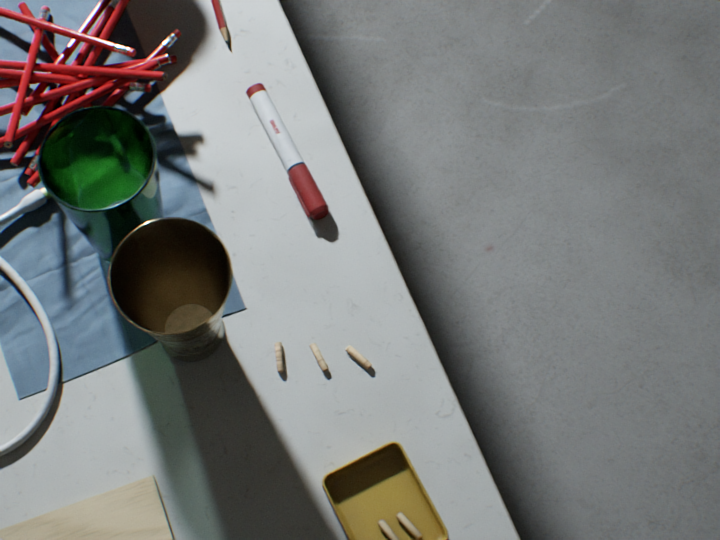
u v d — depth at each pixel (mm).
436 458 1149
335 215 1229
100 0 1301
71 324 1196
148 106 1270
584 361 2013
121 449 1157
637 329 2029
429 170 2127
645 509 1935
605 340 2024
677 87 2170
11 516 1138
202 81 1280
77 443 1159
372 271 1209
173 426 1163
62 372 1181
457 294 2054
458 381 2006
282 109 1268
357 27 2220
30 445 1159
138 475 1148
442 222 2096
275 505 1137
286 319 1195
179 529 1132
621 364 2011
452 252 2078
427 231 2091
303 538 1127
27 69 1235
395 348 1184
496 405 1992
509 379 2006
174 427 1162
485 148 2139
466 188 2115
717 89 2168
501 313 2042
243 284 1207
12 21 1305
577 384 2001
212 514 1136
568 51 2197
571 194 2108
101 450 1157
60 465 1153
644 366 2009
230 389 1173
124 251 1070
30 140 1243
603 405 1989
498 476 1955
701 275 2057
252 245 1220
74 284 1209
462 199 2109
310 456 1151
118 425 1164
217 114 1267
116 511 1125
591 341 2024
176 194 1238
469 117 2158
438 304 2049
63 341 1191
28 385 1177
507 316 2040
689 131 2143
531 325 2035
